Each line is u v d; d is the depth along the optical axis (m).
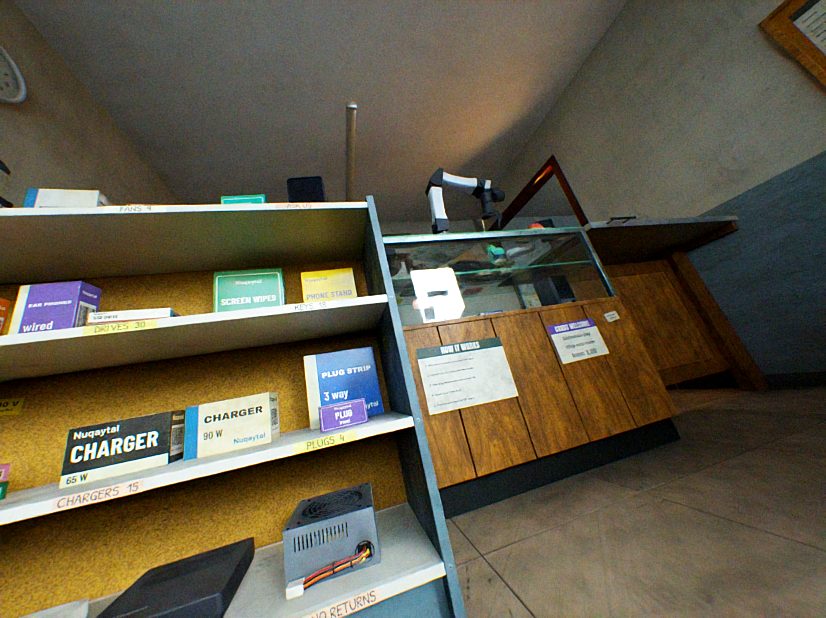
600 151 2.071
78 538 0.530
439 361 0.851
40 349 0.453
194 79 1.741
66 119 1.508
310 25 1.598
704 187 1.543
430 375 0.829
